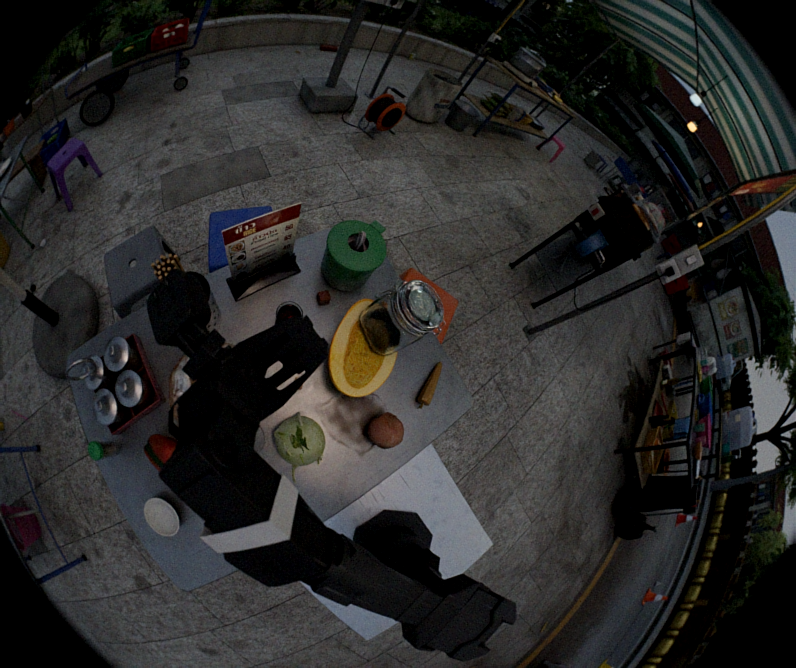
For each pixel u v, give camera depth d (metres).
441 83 1.621
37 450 0.316
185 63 1.164
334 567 0.124
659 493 1.416
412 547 0.480
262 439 0.488
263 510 0.111
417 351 0.697
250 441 0.134
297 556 0.114
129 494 0.308
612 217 1.093
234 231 0.390
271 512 0.113
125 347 0.346
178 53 0.824
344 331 0.554
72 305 0.570
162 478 0.097
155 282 0.649
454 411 0.686
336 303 0.648
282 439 0.445
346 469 0.538
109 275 0.561
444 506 0.630
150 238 0.661
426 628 0.152
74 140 0.466
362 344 0.568
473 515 0.651
